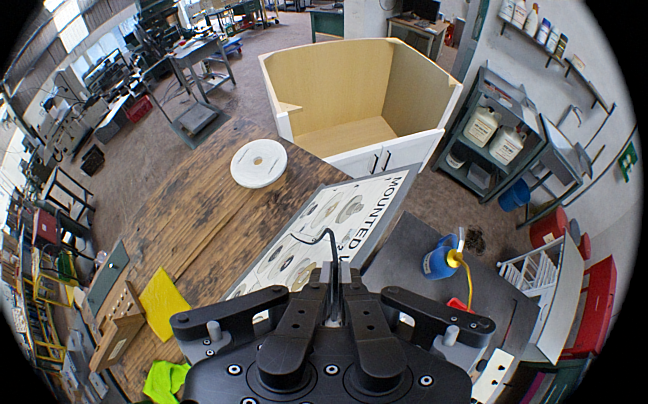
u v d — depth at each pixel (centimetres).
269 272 37.7
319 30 187.5
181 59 166.9
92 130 271.5
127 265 48.1
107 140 227.6
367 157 99.2
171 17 440.8
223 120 175.6
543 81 58.1
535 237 100.9
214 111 185.2
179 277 46.9
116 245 51.8
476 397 19.9
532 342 28.9
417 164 27.7
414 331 6.5
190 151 183.7
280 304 8.6
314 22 176.5
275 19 374.4
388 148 98.0
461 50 104.3
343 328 6.4
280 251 42.5
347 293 8.8
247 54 291.5
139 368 29.5
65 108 201.4
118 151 207.3
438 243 44.1
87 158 174.0
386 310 8.0
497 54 77.5
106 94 336.2
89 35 212.2
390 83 132.2
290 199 56.6
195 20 412.1
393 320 7.9
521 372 46.0
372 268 45.8
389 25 178.2
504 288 36.3
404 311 7.1
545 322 28.6
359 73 122.7
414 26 158.5
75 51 197.9
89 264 112.4
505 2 38.8
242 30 347.3
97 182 183.5
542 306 37.8
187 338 5.2
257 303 7.8
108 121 197.2
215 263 48.7
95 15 180.9
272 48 293.2
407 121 131.4
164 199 60.0
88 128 268.6
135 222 56.2
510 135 83.7
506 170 97.2
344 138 153.8
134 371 28.3
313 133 158.6
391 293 8.3
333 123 158.4
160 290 44.4
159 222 55.7
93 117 248.0
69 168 225.1
